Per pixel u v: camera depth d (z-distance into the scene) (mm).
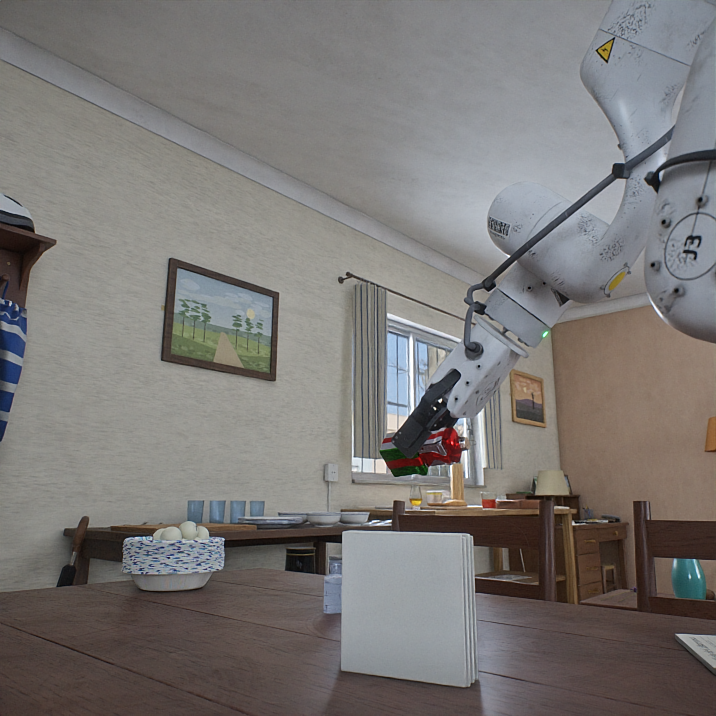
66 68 2465
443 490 4033
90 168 2525
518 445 4882
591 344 5392
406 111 2742
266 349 3070
